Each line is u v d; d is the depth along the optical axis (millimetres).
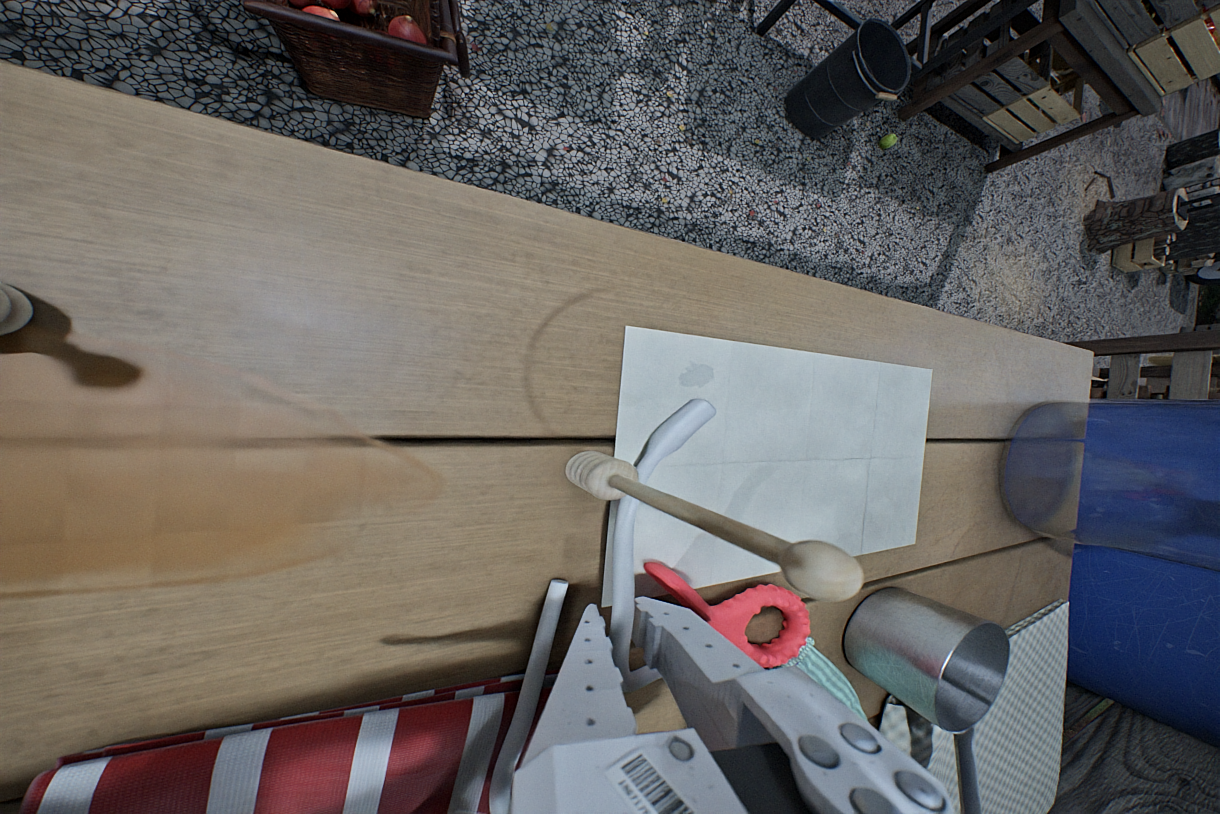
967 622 210
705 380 183
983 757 316
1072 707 542
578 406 157
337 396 122
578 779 61
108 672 104
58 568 98
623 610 119
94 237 99
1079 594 419
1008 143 1790
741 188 1283
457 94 907
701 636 112
